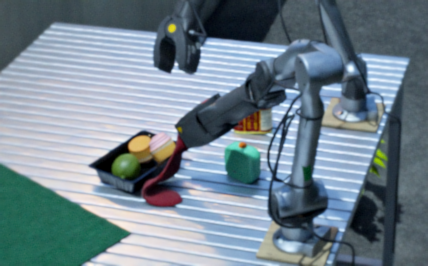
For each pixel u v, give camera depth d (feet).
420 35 17.351
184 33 8.308
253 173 8.054
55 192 8.092
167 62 8.473
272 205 7.163
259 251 7.331
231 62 9.930
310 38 17.399
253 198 7.986
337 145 8.571
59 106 9.304
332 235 7.462
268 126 8.732
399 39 17.249
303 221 7.223
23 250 7.464
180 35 8.297
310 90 6.412
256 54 10.070
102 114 9.167
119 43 10.373
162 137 8.214
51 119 9.107
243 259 7.308
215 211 7.827
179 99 9.338
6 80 9.795
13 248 7.488
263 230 7.612
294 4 18.616
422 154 14.174
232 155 8.097
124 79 9.714
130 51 10.209
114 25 14.026
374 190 13.468
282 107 9.148
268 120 8.705
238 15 18.293
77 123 9.031
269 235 7.488
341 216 7.710
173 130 8.872
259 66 7.081
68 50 10.277
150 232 7.621
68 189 8.151
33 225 7.724
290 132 8.776
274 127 8.863
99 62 10.027
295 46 6.635
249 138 8.715
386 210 10.596
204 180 8.205
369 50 16.939
